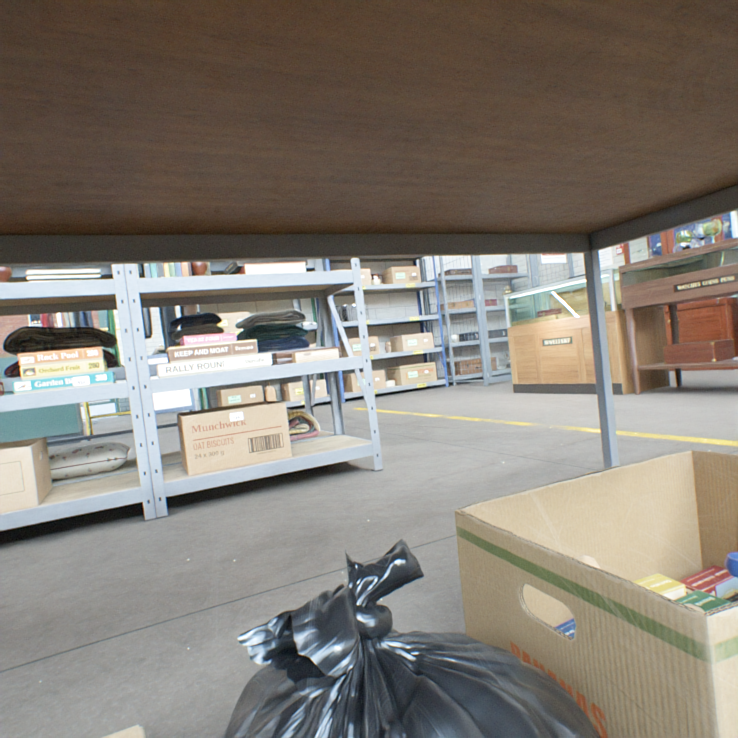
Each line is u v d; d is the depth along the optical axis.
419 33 0.366
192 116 0.445
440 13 0.348
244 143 0.510
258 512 1.773
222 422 1.985
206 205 0.680
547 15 0.363
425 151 0.583
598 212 0.974
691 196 0.933
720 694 0.417
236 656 0.881
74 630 1.049
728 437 2.074
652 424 2.535
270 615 1.015
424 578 1.102
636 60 0.439
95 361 1.842
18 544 1.721
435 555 1.220
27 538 1.781
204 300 2.306
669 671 0.450
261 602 1.077
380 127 0.509
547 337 4.442
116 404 8.949
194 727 0.715
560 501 0.844
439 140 0.557
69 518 1.995
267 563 1.292
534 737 0.373
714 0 0.372
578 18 0.371
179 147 0.502
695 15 0.386
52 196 0.589
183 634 0.979
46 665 0.927
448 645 0.458
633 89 0.491
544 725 0.392
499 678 0.421
